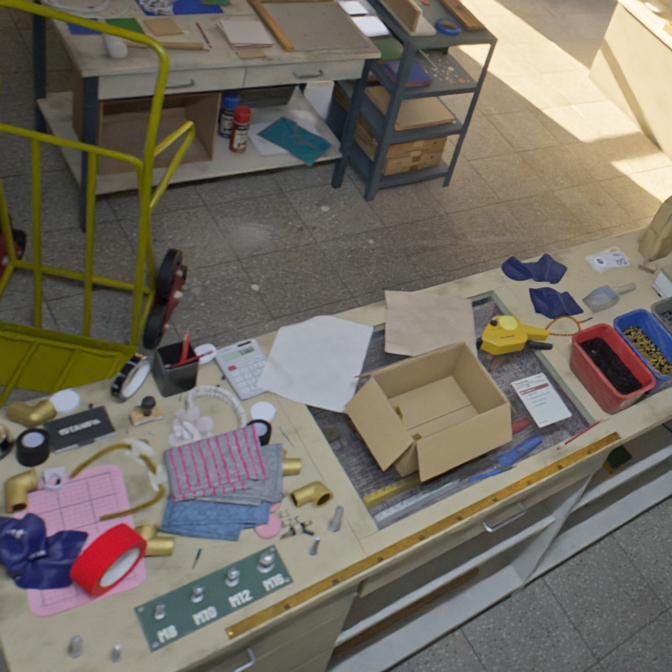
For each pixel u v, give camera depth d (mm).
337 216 3843
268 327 3256
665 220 2818
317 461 1905
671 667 2841
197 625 1570
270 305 3337
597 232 4470
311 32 3470
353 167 4134
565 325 2520
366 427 1934
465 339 2320
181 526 1671
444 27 3704
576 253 2789
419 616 2559
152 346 2945
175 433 1814
